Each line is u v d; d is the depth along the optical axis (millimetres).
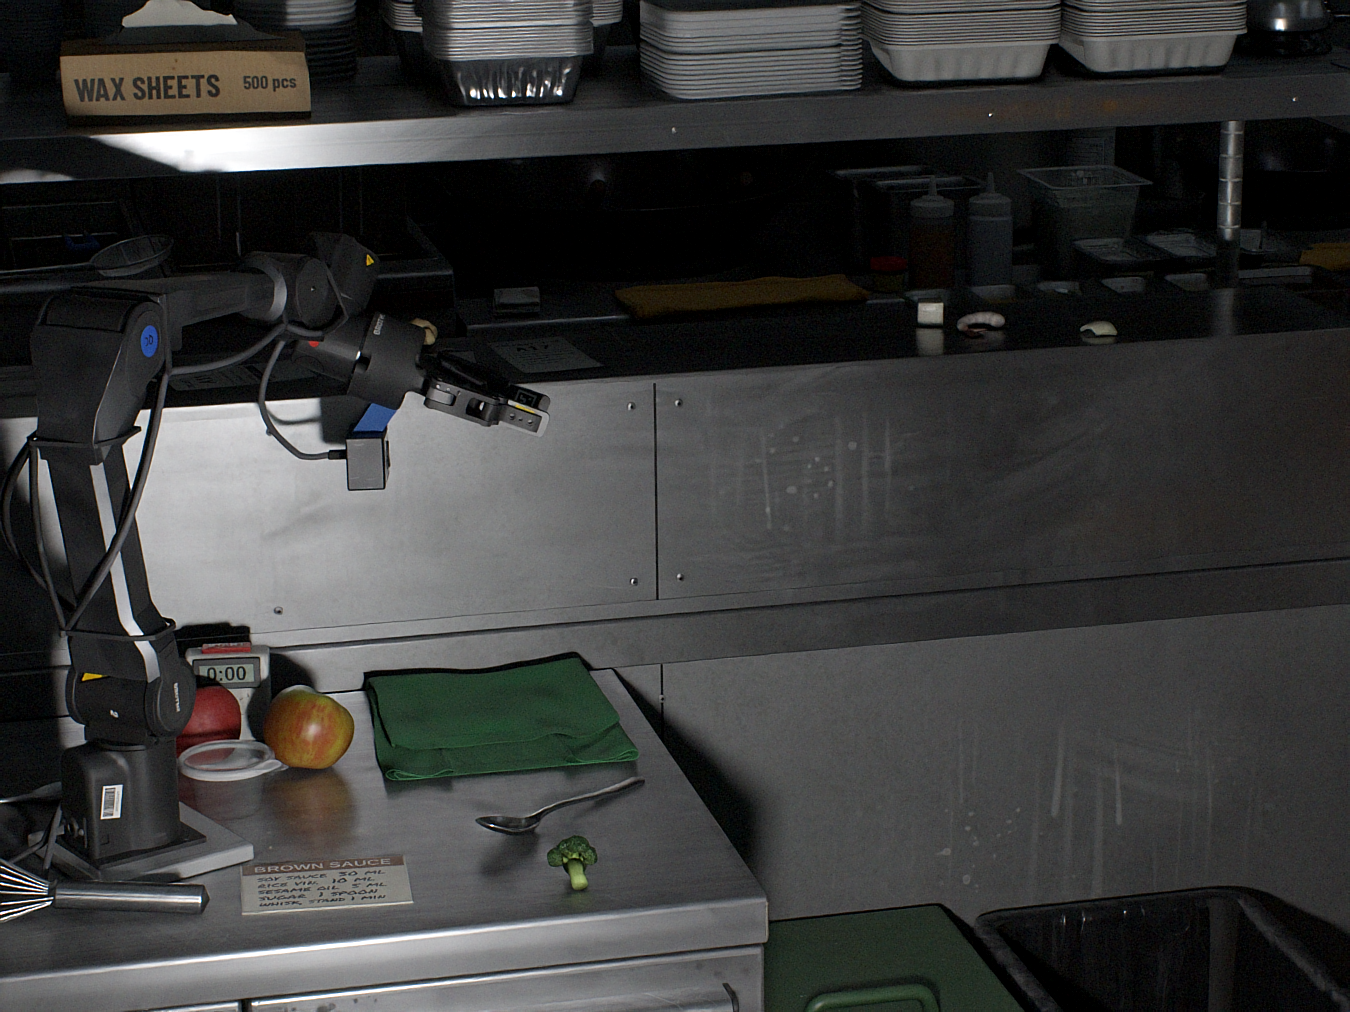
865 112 2921
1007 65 2970
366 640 2917
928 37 2937
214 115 2820
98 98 2800
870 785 3070
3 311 4452
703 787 3030
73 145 2762
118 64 2794
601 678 2932
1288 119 5864
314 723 2678
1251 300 3184
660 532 2955
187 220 5005
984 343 3018
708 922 2438
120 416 2378
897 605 3020
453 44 2845
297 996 2380
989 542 3035
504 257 4994
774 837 3061
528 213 4825
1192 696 3126
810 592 3005
